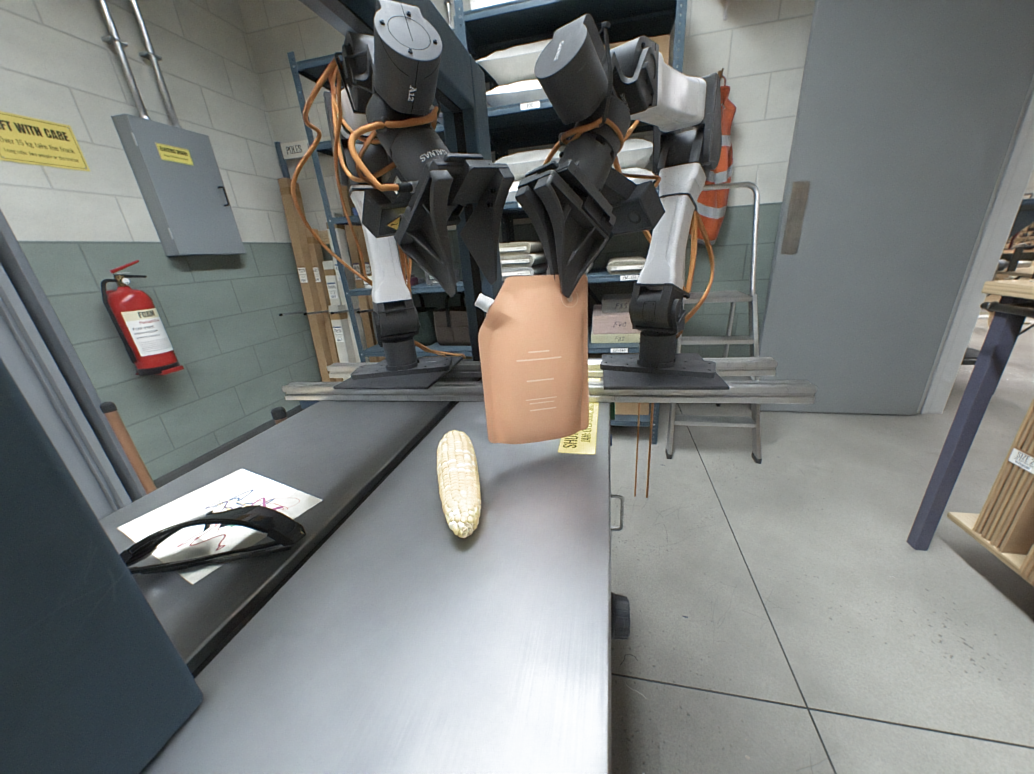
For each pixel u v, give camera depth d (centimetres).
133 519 41.7
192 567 34.3
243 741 21.4
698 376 62.3
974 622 102.2
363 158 59.9
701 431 213.0
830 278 198.1
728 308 226.8
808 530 137.4
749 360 70.9
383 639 26.6
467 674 24.0
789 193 188.7
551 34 169.2
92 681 18.2
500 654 25.1
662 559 129.3
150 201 176.6
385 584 31.1
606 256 230.3
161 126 176.0
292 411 260.6
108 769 18.8
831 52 166.8
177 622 29.0
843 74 168.5
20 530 15.9
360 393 72.4
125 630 19.4
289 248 258.0
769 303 208.8
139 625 20.0
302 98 184.3
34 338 145.9
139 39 174.7
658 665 97.1
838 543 130.9
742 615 108.4
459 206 44.0
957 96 163.1
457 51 60.0
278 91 234.5
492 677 23.8
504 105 159.5
